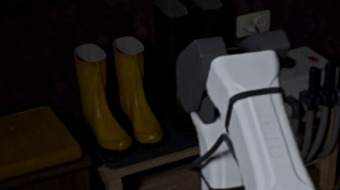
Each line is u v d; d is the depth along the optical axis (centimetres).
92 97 247.1
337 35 306.7
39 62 251.9
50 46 251.3
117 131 244.5
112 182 235.4
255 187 69.4
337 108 262.6
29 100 256.1
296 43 298.6
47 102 255.9
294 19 293.1
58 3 246.1
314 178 289.5
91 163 226.1
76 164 224.0
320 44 304.6
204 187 90.0
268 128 71.4
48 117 239.0
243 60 75.2
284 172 69.1
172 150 242.7
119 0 255.7
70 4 248.2
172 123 257.4
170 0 257.3
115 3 255.5
